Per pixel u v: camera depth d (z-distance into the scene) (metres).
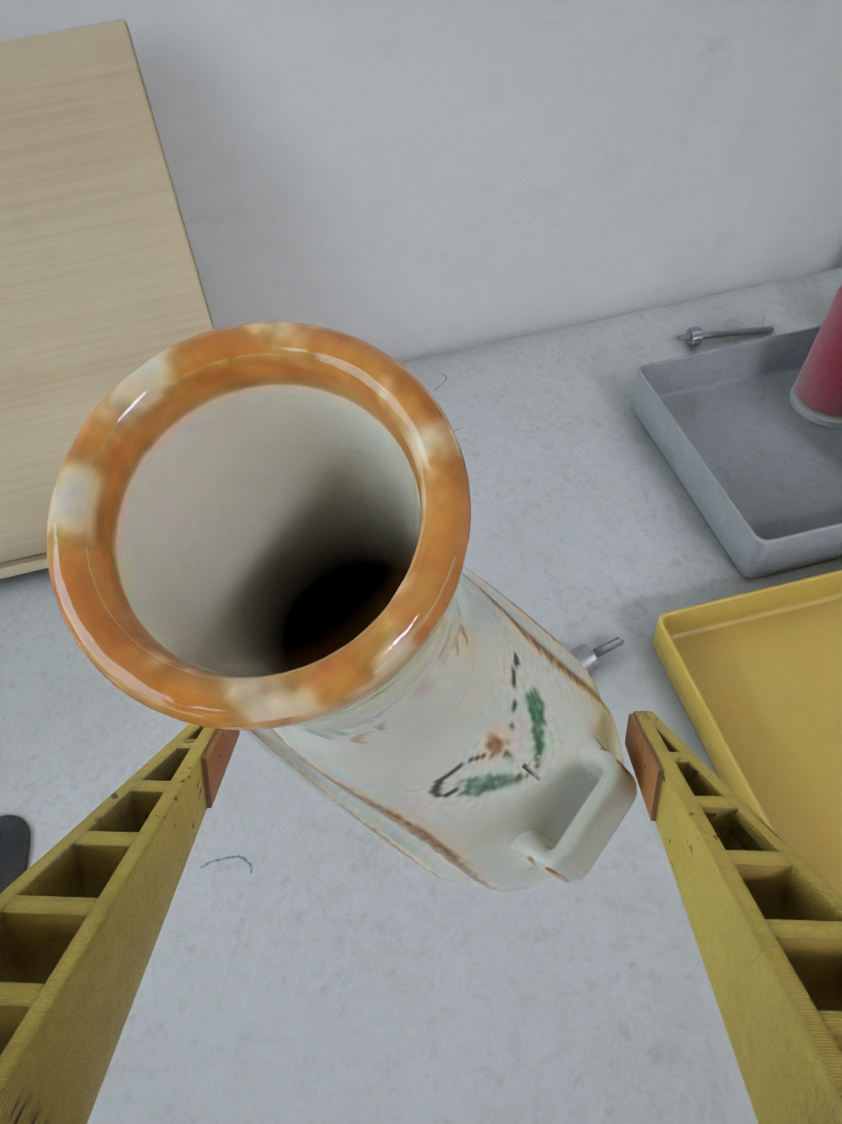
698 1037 0.343
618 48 0.555
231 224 0.590
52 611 0.546
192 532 0.077
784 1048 0.087
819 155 0.653
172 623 0.069
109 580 0.061
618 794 0.142
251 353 0.063
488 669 0.125
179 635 0.068
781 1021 0.088
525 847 0.143
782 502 0.536
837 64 0.598
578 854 0.140
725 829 0.125
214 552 0.082
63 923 0.099
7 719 0.491
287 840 0.420
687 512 0.544
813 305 0.688
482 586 0.148
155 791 0.126
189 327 0.523
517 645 0.139
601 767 0.144
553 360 0.675
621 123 0.596
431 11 0.512
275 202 0.585
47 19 0.471
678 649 0.468
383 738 0.108
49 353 0.517
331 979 0.373
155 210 0.494
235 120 0.536
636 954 0.367
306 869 0.409
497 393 0.653
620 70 0.566
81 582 0.058
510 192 0.619
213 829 0.429
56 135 0.471
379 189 0.594
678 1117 0.325
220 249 0.603
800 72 0.596
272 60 0.513
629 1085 0.334
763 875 0.111
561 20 0.533
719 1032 0.343
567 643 0.484
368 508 0.088
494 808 0.139
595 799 0.141
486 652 0.125
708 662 0.460
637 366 0.658
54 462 0.544
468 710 0.122
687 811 0.122
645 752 0.143
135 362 0.527
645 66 0.568
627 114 0.592
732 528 0.498
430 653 0.073
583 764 0.148
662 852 0.396
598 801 0.140
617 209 0.651
